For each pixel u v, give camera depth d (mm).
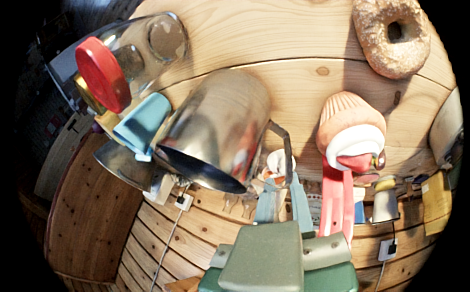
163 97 188
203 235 468
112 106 77
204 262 378
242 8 72
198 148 67
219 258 57
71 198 247
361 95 91
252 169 91
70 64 290
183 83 161
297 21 68
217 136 74
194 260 390
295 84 117
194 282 283
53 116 687
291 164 112
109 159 258
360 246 220
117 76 54
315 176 257
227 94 92
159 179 507
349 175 147
